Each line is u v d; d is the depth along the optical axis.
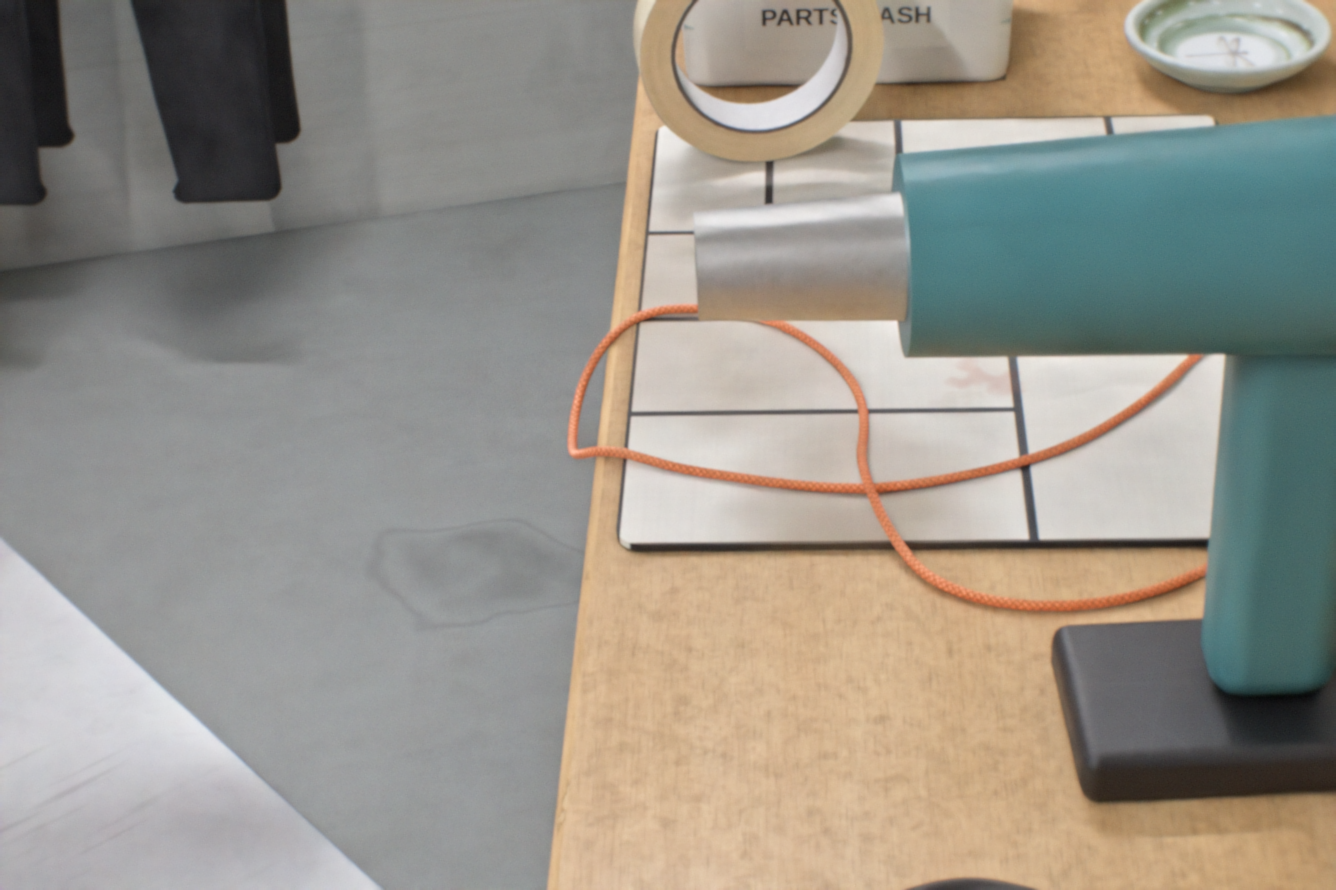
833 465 1.030
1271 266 0.765
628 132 3.100
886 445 1.040
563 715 2.335
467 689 2.369
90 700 1.240
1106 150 0.779
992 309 0.773
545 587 2.489
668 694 0.926
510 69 3.025
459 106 3.035
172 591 2.507
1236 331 0.778
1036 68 1.312
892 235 0.780
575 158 3.103
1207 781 0.864
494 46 3.006
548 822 2.221
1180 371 1.069
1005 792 0.878
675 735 0.908
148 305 2.943
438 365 2.816
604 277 2.953
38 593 1.310
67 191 2.986
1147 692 0.885
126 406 2.775
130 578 2.526
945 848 0.857
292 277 2.980
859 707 0.916
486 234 3.043
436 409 2.746
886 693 0.922
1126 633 0.912
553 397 2.756
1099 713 0.877
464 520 2.582
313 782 2.275
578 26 3.015
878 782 0.884
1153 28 1.313
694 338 1.111
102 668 1.259
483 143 3.067
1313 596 0.850
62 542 2.579
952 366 1.085
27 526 2.604
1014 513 1.000
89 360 2.853
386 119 3.024
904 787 0.882
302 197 3.053
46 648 1.274
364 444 2.698
